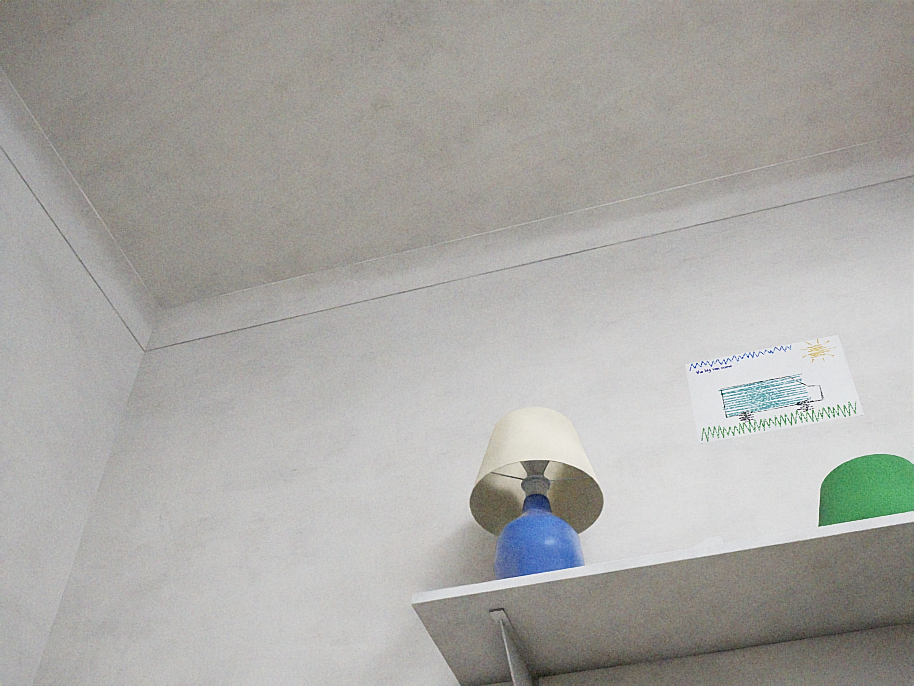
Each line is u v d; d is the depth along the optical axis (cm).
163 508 229.7
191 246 258.3
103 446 246.4
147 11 217.0
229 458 234.7
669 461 197.7
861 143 235.3
